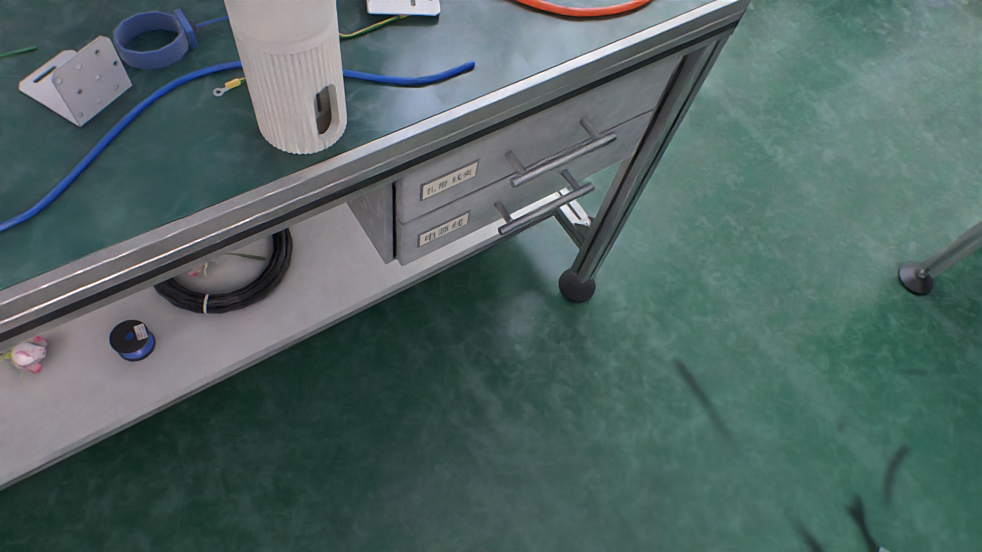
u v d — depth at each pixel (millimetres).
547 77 697
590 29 737
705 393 1385
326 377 1307
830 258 1578
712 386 1395
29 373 1050
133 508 1164
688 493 1289
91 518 1150
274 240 1177
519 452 1285
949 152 1777
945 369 1480
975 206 1703
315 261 1194
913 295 1558
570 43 723
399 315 1384
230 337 1113
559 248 1503
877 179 1706
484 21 723
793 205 1637
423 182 747
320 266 1191
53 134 596
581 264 1381
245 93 642
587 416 1334
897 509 1324
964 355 1501
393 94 663
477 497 1239
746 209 1614
